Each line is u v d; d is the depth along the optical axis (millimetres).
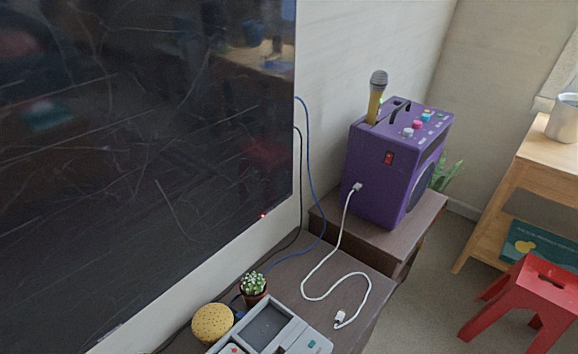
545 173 1194
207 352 784
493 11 1423
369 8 925
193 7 381
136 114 386
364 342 1186
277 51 525
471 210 1996
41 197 344
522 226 1659
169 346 855
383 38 1076
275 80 553
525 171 1218
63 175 352
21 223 341
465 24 1512
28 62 286
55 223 369
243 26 450
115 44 334
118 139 382
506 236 1629
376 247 1086
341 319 916
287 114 624
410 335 1453
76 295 434
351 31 906
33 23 277
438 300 1591
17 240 345
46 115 314
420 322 1501
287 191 762
